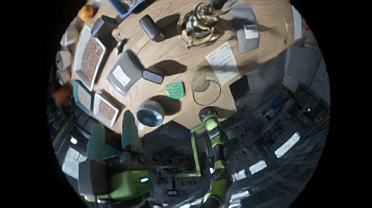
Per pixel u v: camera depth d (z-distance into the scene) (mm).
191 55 215
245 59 233
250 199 1308
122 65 167
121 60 159
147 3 84
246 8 97
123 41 139
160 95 294
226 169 206
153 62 209
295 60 638
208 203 81
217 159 275
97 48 107
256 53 213
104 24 58
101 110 263
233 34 171
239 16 113
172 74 248
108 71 180
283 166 1866
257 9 86
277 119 1291
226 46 200
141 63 202
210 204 78
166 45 184
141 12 99
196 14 77
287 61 921
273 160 2928
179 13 125
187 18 107
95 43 93
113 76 178
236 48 205
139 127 327
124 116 97
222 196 99
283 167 1707
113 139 1525
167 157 2880
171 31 158
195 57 221
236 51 212
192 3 105
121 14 69
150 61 205
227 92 542
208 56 221
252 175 3507
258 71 1213
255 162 4091
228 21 142
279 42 154
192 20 107
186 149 3441
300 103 2177
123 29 115
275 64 1083
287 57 856
